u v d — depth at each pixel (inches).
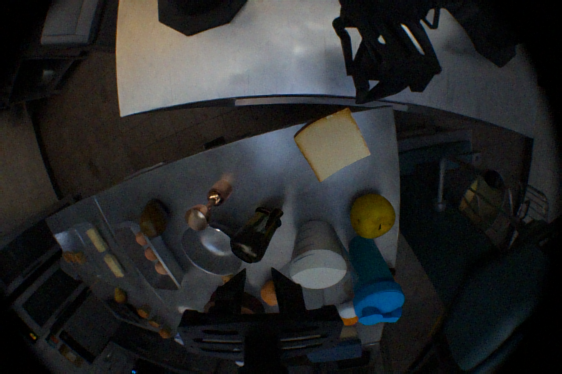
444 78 9.57
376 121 12.54
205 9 9.75
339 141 13.02
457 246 13.76
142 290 27.07
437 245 16.50
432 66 3.46
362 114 12.53
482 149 39.13
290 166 14.88
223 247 18.98
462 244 13.56
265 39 10.80
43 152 63.70
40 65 32.06
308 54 10.89
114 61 44.08
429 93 10.34
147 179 17.33
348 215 15.83
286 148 14.37
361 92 6.22
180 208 18.05
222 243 18.84
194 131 51.13
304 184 15.30
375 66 4.58
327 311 6.32
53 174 70.42
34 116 55.43
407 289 64.72
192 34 10.89
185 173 16.41
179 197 17.54
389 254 16.91
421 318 73.15
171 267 19.79
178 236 19.66
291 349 5.96
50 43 14.39
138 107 13.77
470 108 9.85
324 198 15.53
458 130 26.97
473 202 26.35
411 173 30.25
